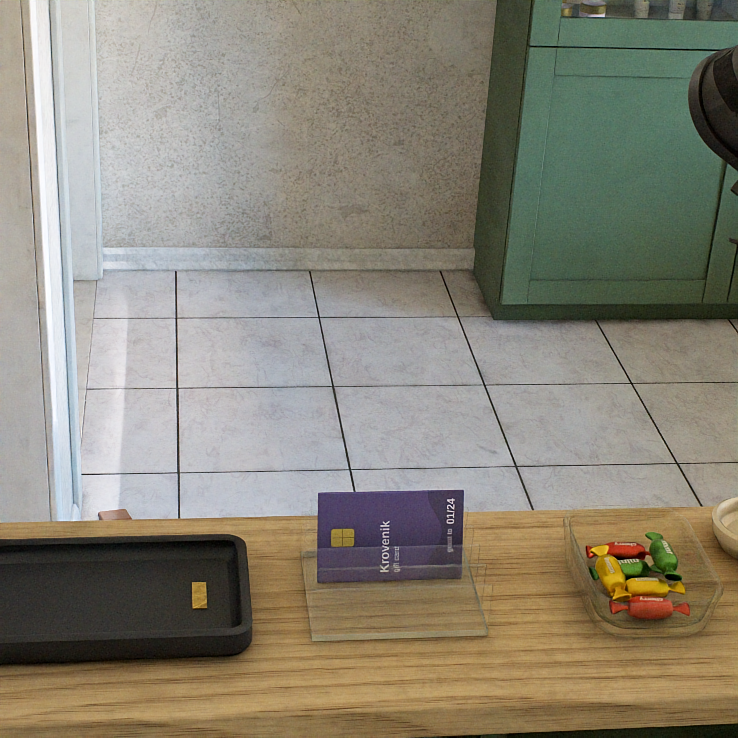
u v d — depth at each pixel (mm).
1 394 2027
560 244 3310
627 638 829
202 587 831
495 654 810
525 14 3093
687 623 845
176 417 2974
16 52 1804
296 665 793
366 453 2891
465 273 3674
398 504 847
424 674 792
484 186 3515
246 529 902
